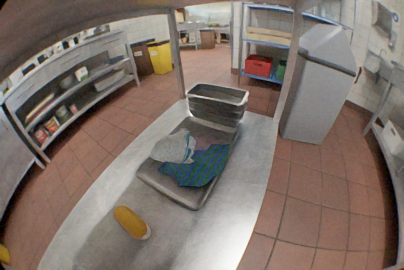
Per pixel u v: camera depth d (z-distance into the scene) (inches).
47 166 32.77
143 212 17.95
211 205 18.71
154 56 77.24
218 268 12.20
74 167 33.14
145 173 22.52
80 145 40.66
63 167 32.85
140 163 24.73
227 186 20.76
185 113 35.55
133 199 19.44
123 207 16.08
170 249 14.16
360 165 26.36
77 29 10.02
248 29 44.99
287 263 15.48
